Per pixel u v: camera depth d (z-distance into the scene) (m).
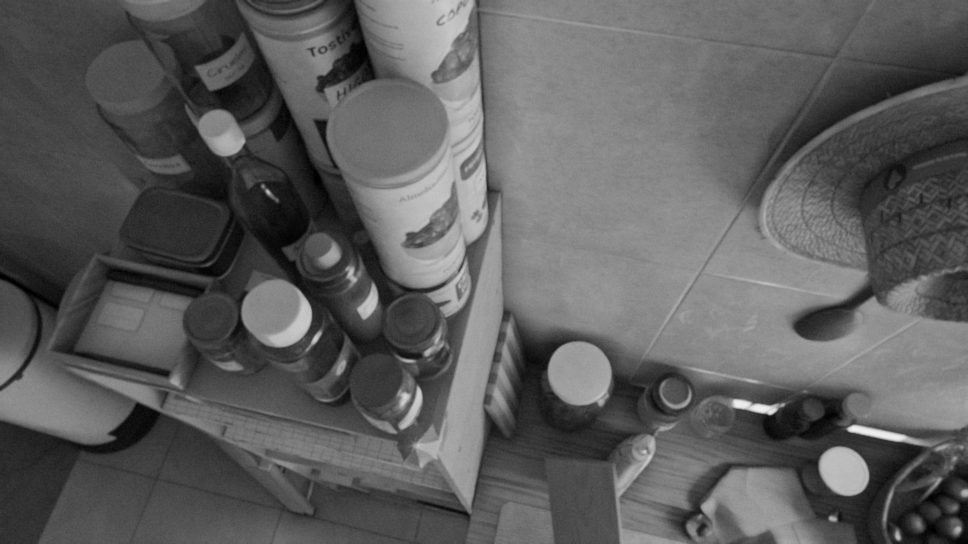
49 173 1.244
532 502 1.485
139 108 0.746
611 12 0.600
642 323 1.253
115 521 2.227
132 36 0.797
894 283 0.646
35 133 1.101
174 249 0.831
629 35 0.620
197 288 0.854
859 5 0.537
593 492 1.329
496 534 1.457
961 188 0.601
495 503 1.488
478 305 0.911
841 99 0.632
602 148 0.787
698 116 0.699
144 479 2.281
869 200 0.696
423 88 0.563
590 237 0.993
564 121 0.757
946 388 1.206
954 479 1.409
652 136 0.746
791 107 0.657
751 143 0.719
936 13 0.528
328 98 0.640
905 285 0.640
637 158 0.789
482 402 1.272
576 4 0.601
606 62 0.658
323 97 0.638
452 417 0.862
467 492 1.323
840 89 0.621
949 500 1.404
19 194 1.385
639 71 0.659
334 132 0.549
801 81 0.623
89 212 1.388
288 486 1.807
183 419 1.140
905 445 1.505
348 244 0.673
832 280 0.946
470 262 0.876
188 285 0.870
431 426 0.740
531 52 0.669
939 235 0.604
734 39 0.596
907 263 0.625
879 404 1.359
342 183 0.779
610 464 1.303
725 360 1.331
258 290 0.610
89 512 2.243
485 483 1.506
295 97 0.645
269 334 0.591
